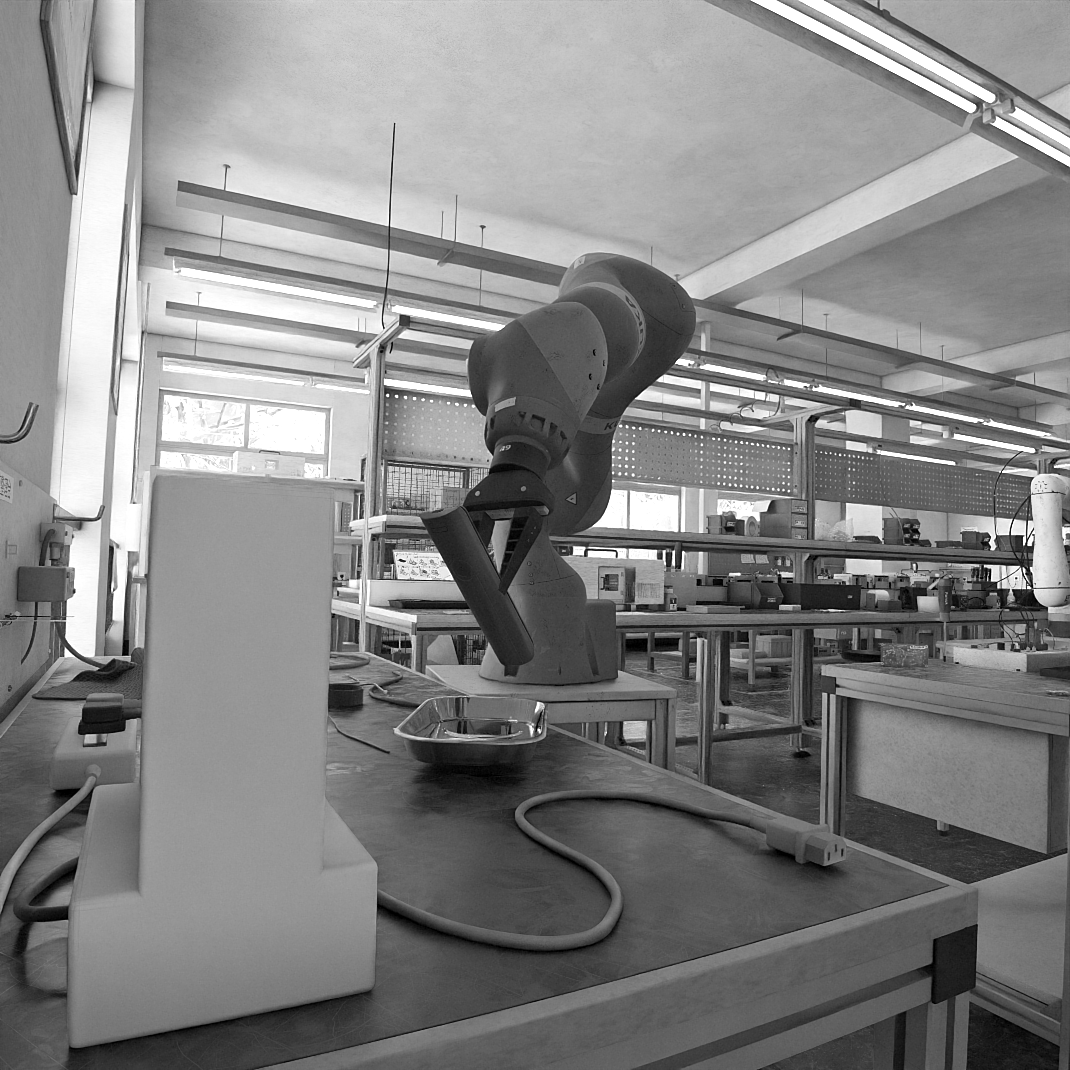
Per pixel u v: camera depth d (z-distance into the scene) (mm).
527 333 860
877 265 5620
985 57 3283
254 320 6255
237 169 4479
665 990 342
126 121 2976
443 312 4945
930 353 7747
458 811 586
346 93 3730
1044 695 1318
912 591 3969
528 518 778
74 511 2857
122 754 609
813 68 3433
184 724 296
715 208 4840
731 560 7090
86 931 277
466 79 3606
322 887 318
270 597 313
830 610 3442
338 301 4762
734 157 4228
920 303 6357
